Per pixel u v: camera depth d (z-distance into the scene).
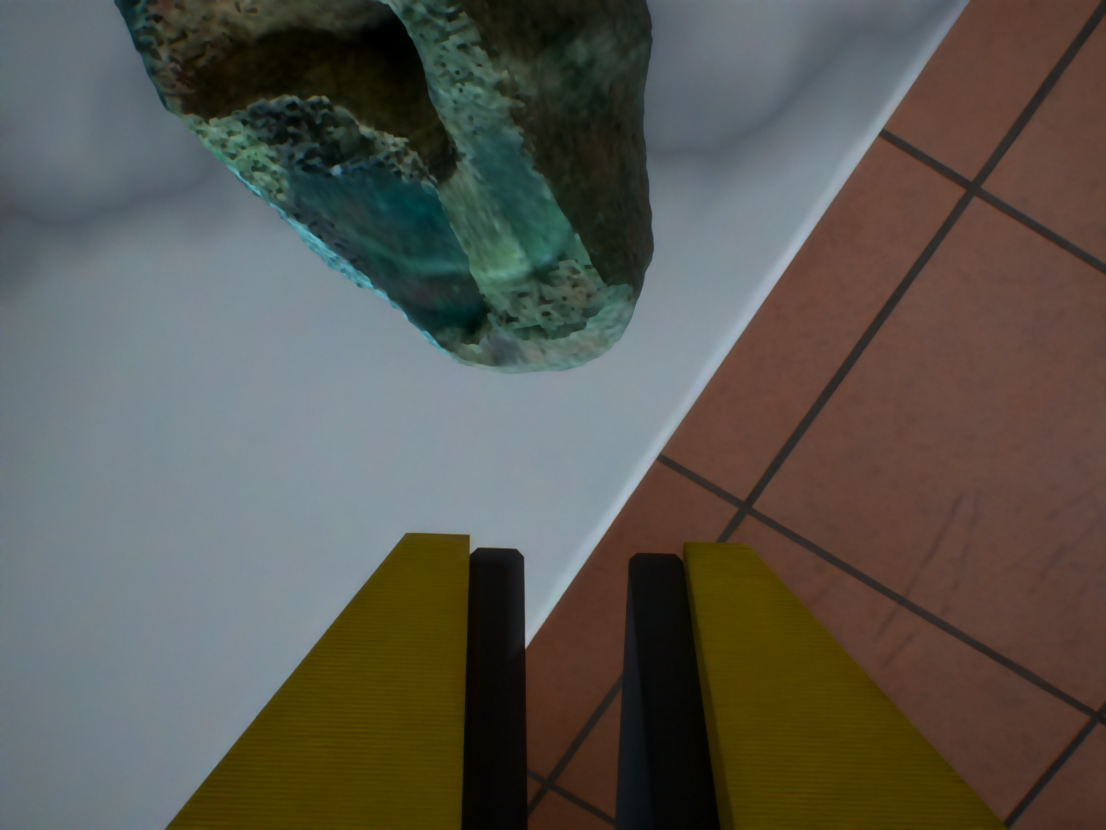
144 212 0.357
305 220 0.325
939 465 1.404
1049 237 1.336
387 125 0.310
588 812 1.543
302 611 0.382
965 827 0.086
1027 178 1.324
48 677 0.395
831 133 0.335
